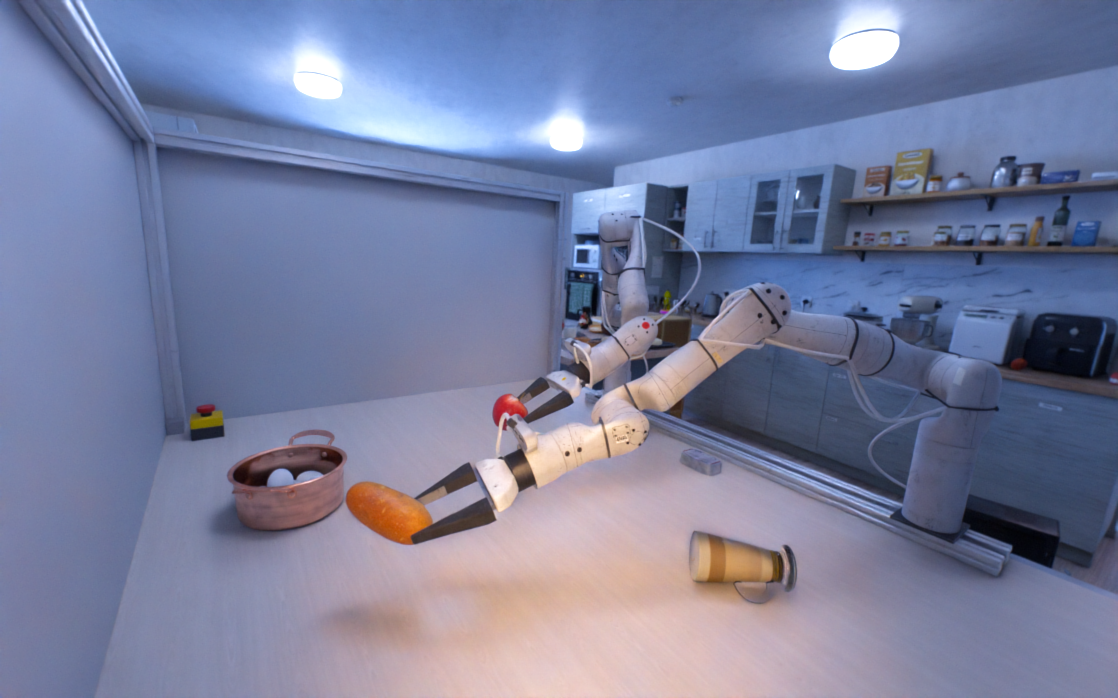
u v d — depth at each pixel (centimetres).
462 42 254.5
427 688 54.7
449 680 55.8
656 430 143.3
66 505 48.4
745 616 68.6
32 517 40.3
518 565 77.4
